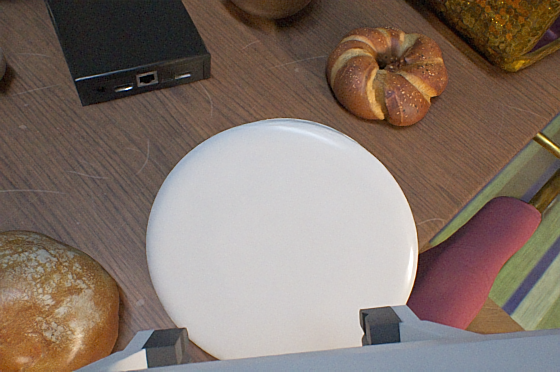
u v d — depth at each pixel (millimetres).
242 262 235
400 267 231
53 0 373
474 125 419
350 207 225
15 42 383
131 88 368
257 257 234
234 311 241
